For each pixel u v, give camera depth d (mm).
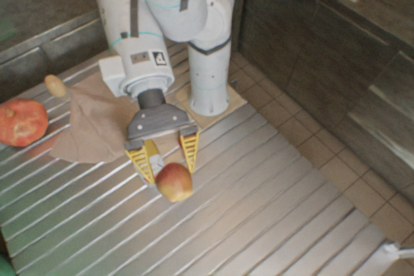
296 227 734
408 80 1144
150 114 428
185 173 412
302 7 1387
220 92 840
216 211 766
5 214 793
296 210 755
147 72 407
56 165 861
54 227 768
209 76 755
